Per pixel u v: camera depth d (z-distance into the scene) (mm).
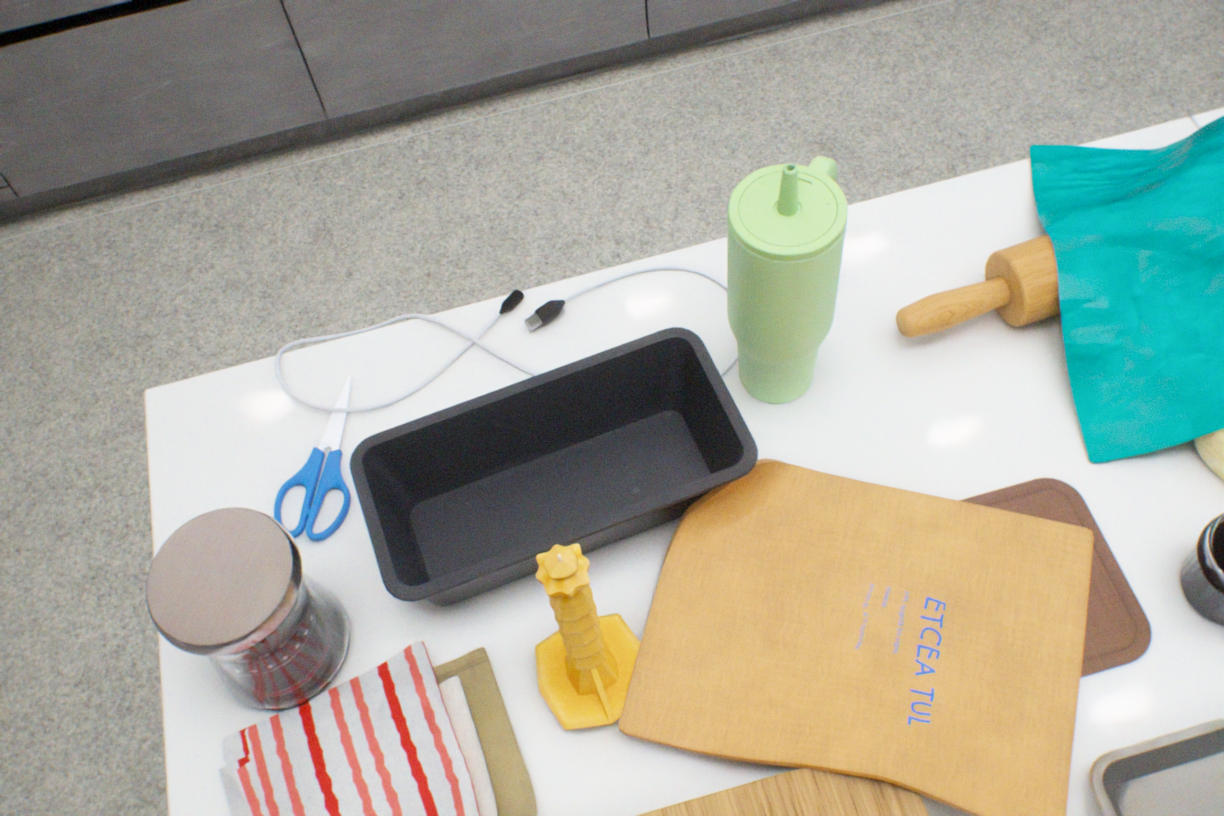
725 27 2269
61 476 1911
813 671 754
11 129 2016
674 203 2090
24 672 1738
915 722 720
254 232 2147
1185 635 756
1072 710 732
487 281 2038
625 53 2260
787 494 822
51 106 1998
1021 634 760
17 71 1925
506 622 805
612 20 2148
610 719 748
